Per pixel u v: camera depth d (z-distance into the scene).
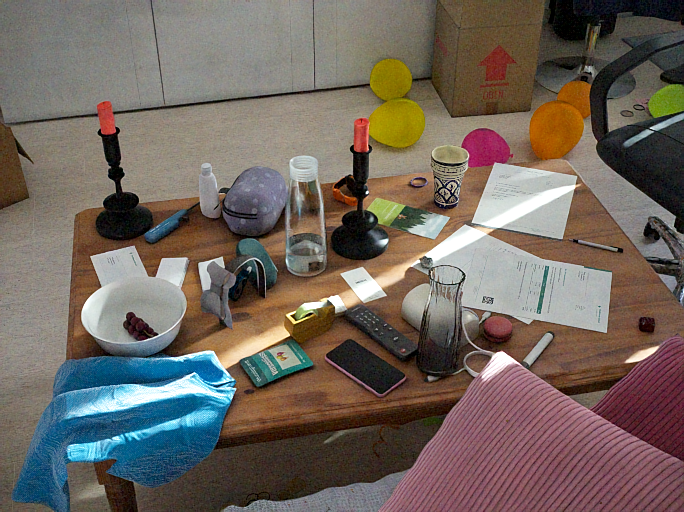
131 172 3.124
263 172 2.066
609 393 1.318
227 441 1.676
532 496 1.113
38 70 3.285
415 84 3.681
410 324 1.801
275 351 1.708
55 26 3.206
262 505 1.459
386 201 2.158
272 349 1.715
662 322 1.808
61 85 3.340
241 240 1.967
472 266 1.953
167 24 3.302
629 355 1.730
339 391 1.650
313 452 2.115
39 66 3.277
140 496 2.012
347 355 1.712
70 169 3.139
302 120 3.431
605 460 1.106
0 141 2.827
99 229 2.038
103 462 1.629
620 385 1.315
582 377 1.695
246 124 3.404
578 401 2.250
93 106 3.419
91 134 3.339
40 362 2.358
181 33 3.335
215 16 3.328
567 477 1.109
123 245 2.014
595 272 1.936
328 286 1.898
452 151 2.116
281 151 3.242
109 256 1.980
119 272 1.934
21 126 3.388
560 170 2.278
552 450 1.139
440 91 3.563
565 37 4.030
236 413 1.606
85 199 2.985
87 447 1.530
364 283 1.906
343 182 2.189
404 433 2.163
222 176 3.104
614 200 2.988
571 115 3.112
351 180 2.162
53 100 3.366
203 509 1.984
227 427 1.590
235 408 1.616
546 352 1.736
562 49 3.964
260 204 1.992
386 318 1.816
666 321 1.810
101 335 1.745
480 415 1.236
